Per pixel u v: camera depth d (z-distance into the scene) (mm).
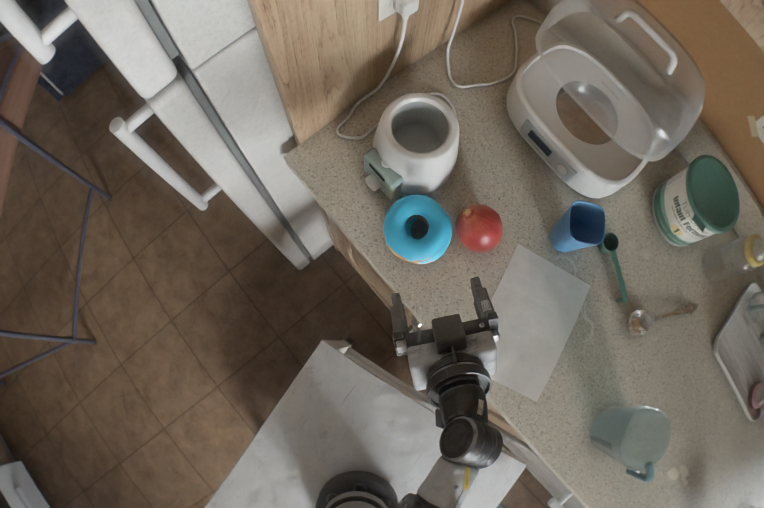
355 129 747
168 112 473
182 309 1558
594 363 651
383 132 610
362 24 570
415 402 804
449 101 757
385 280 699
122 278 1580
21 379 1443
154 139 1734
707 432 608
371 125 749
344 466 769
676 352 652
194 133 543
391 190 659
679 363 646
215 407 1469
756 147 570
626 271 690
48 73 1564
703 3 500
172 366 1502
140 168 1700
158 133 1741
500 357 654
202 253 1614
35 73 1083
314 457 773
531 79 694
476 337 469
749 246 561
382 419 795
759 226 636
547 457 611
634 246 702
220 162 648
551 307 674
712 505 562
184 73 472
